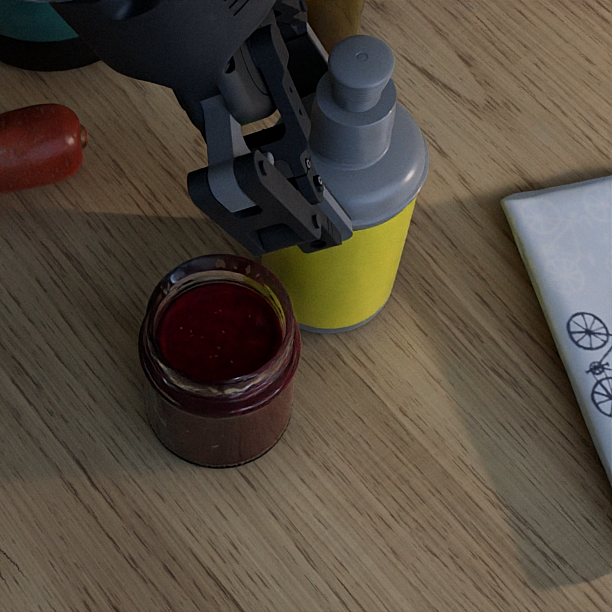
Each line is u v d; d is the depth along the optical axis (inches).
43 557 21.49
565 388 21.72
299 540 21.12
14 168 23.41
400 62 24.93
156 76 15.31
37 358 23.08
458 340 22.31
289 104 16.37
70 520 21.71
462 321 22.45
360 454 21.63
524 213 22.39
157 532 21.45
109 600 21.05
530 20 25.00
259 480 21.63
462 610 20.34
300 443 21.83
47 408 22.64
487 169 23.69
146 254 23.74
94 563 21.34
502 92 24.37
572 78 24.33
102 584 21.18
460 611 20.33
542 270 21.87
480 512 20.98
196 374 19.74
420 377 22.10
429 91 24.56
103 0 14.02
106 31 14.58
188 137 24.74
